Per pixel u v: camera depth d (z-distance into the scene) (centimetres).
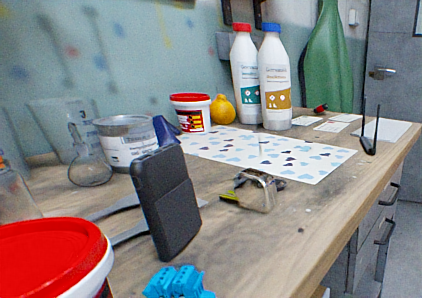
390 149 62.1
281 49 64.9
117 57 57.2
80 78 52.5
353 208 37.0
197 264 25.8
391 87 189.1
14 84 45.0
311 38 117.6
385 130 76.6
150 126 43.8
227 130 69.4
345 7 147.6
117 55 57.2
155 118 54.7
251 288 23.6
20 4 43.7
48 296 12.3
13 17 43.4
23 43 44.9
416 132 79.6
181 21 67.9
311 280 26.9
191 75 73.5
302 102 128.3
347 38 158.4
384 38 176.8
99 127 39.8
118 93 58.8
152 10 61.4
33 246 15.3
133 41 59.3
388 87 189.5
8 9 42.7
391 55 180.3
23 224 16.1
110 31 55.2
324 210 36.1
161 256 24.9
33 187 37.8
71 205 34.1
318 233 31.4
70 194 36.6
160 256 24.9
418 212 212.0
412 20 169.4
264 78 65.9
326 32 119.4
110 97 57.6
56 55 48.8
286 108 70.5
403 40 175.1
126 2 56.6
